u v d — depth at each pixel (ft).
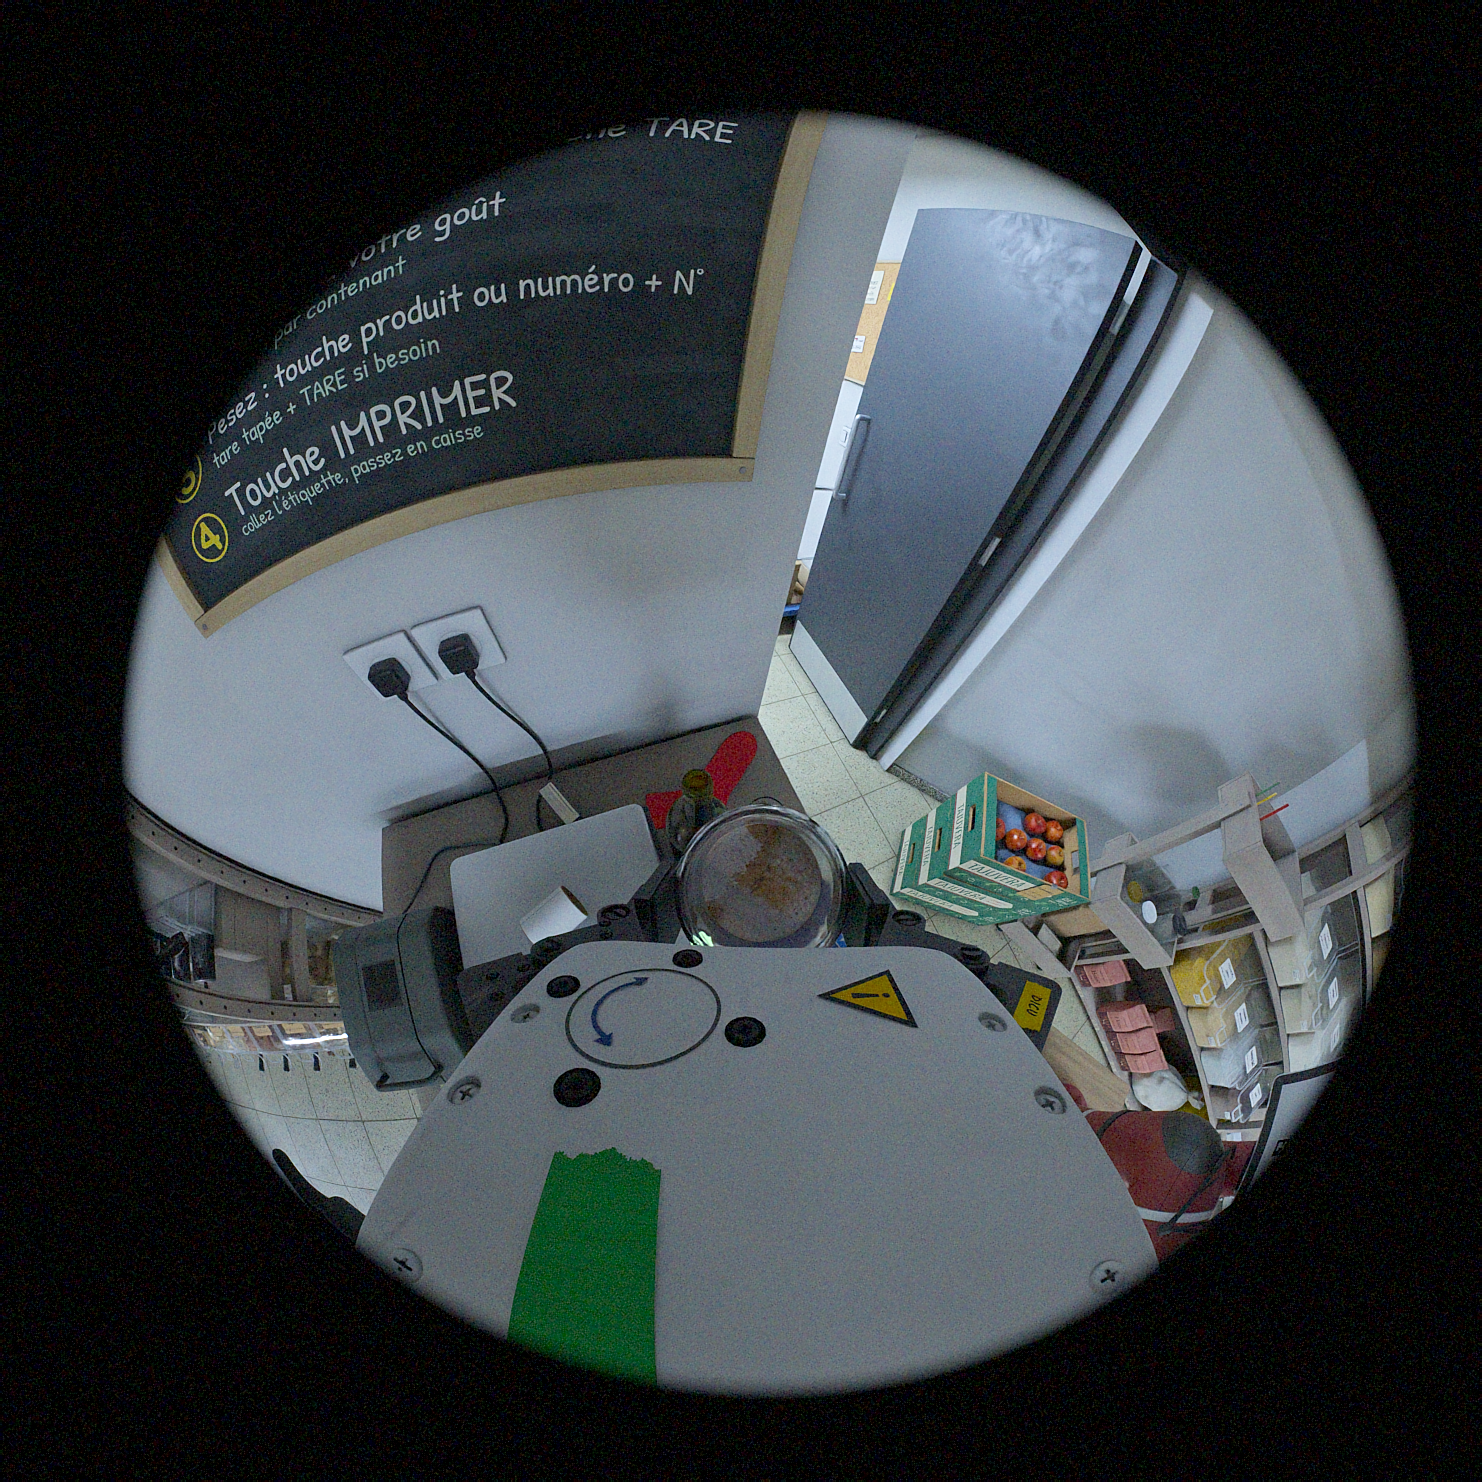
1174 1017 3.181
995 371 1.813
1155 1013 3.140
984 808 3.204
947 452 2.554
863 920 0.371
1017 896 3.312
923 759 4.956
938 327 1.944
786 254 0.469
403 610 0.878
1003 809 3.628
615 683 1.675
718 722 2.373
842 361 0.817
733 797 2.085
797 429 0.992
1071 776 3.758
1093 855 4.374
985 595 3.006
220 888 0.817
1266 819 1.802
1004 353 1.666
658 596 1.375
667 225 0.348
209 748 0.574
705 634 1.669
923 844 4.168
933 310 1.870
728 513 1.187
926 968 0.222
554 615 1.222
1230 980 1.974
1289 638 1.359
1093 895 3.038
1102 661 2.706
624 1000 0.180
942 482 2.740
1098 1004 3.692
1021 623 2.949
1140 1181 0.467
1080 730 3.308
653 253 0.406
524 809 1.810
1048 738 3.615
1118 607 2.316
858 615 4.508
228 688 0.550
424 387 0.438
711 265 0.472
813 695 6.046
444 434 0.560
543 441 0.713
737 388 0.797
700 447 0.920
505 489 0.747
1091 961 3.640
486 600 1.031
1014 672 3.333
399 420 0.462
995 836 3.257
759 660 2.009
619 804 1.938
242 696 0.616
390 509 0.617
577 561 1.093
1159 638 2.234
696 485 1.048
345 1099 1.722
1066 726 3.382
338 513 0.523
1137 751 3.024
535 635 1.249
